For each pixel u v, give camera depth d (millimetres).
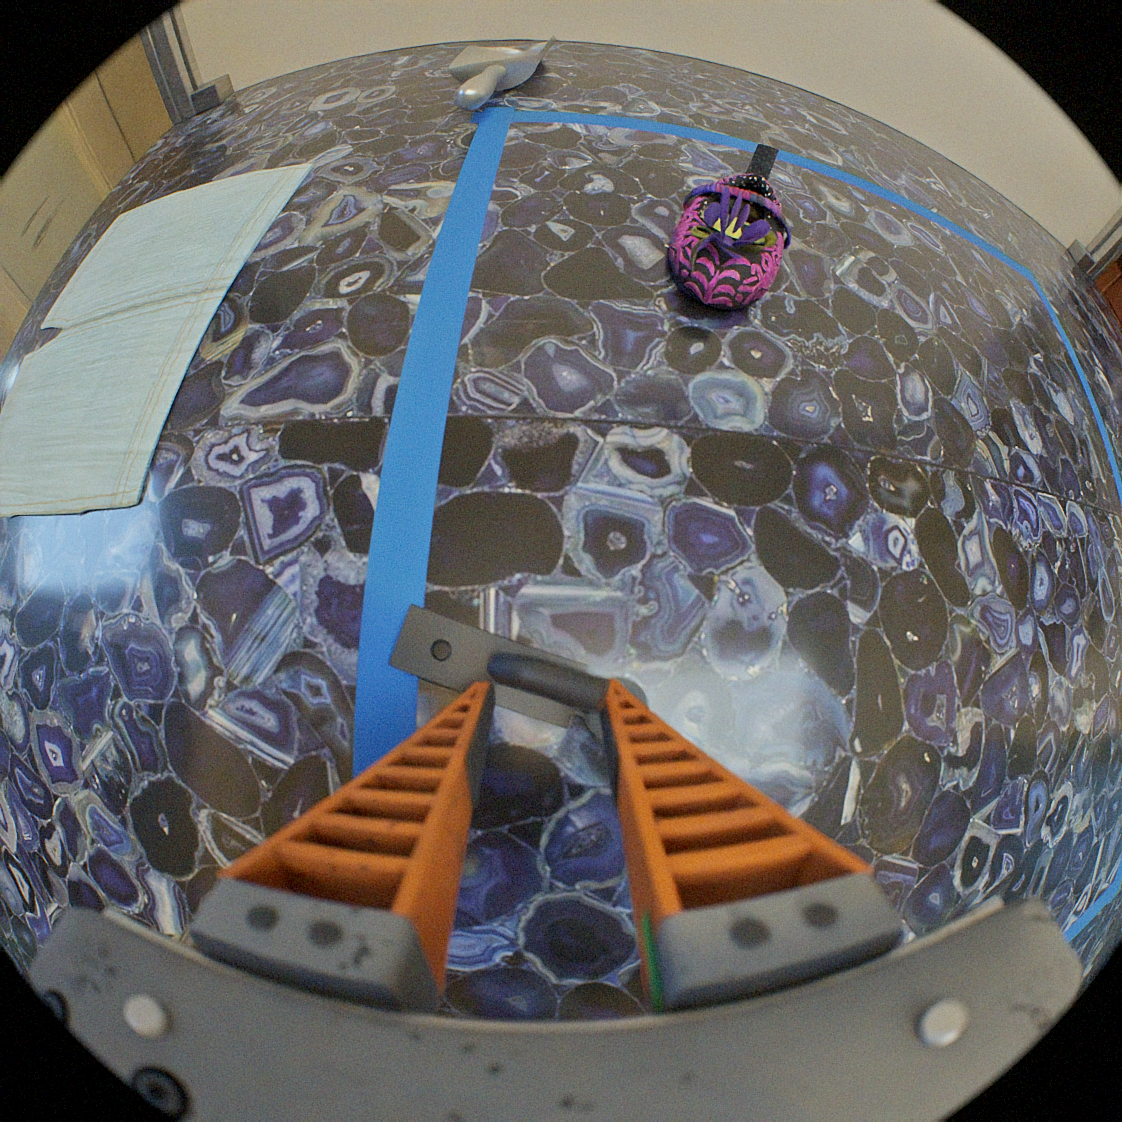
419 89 273
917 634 180
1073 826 156
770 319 215
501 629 172
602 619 175
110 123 435
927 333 228
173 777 148
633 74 296
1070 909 138
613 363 201
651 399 198
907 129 335
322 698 162
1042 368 243
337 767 156
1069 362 256
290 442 185
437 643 170
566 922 147
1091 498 216
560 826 157
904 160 311
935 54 194
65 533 167
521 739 163
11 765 131
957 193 312
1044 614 188
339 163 238
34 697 145
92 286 207
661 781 90
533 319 205
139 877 132
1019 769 166
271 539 175
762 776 164
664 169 246
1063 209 299
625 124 261
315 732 159
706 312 213
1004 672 179
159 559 169
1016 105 188
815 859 60
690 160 252
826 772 165
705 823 72
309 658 165
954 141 314
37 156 274
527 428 191
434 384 194
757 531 187
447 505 182
